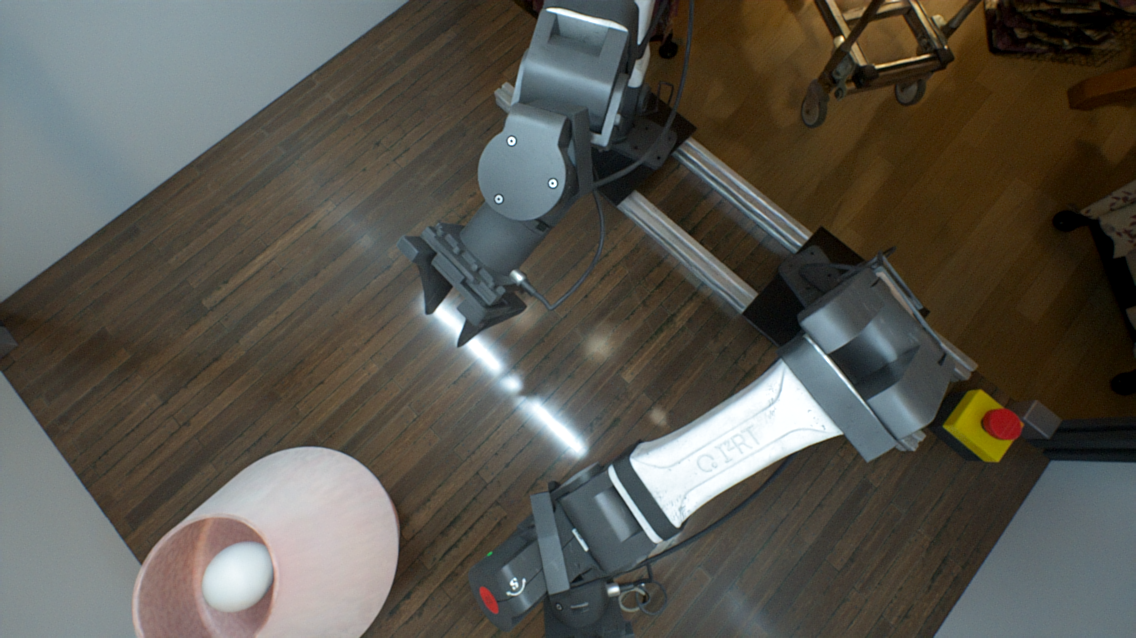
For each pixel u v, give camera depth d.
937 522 0.668
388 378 0.717
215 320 0.739
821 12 1.673
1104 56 1.925
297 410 0.703
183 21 0.666
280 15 0.755
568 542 0.413
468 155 0.818
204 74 0.733
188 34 0.682
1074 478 0.640
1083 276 1.674
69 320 0.737
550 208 0.311
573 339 0.734
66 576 0.558
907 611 0.638
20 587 0.511
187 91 0.732
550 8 0.354
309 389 0.712
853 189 1.759
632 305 0.749
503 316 0.448
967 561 0.655
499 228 0.383
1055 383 1.574
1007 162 1.793
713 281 0.734
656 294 0.754
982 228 1.721
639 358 0.727
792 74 1.893
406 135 0.828
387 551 0.517
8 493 0.580
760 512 0.670
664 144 0.773
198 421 0.698
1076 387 1.570
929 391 0.307
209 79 0.743
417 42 0.881
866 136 1.820
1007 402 0.713
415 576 0.646
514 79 0.860
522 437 0.695
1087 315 1.636
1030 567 0.596
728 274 0.731
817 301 0.397
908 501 0.675
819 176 1.773
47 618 0.509
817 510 0.671
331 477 0.512
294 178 0.805
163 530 0.659
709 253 0.740
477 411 0.704
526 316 0.743
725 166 0.781
